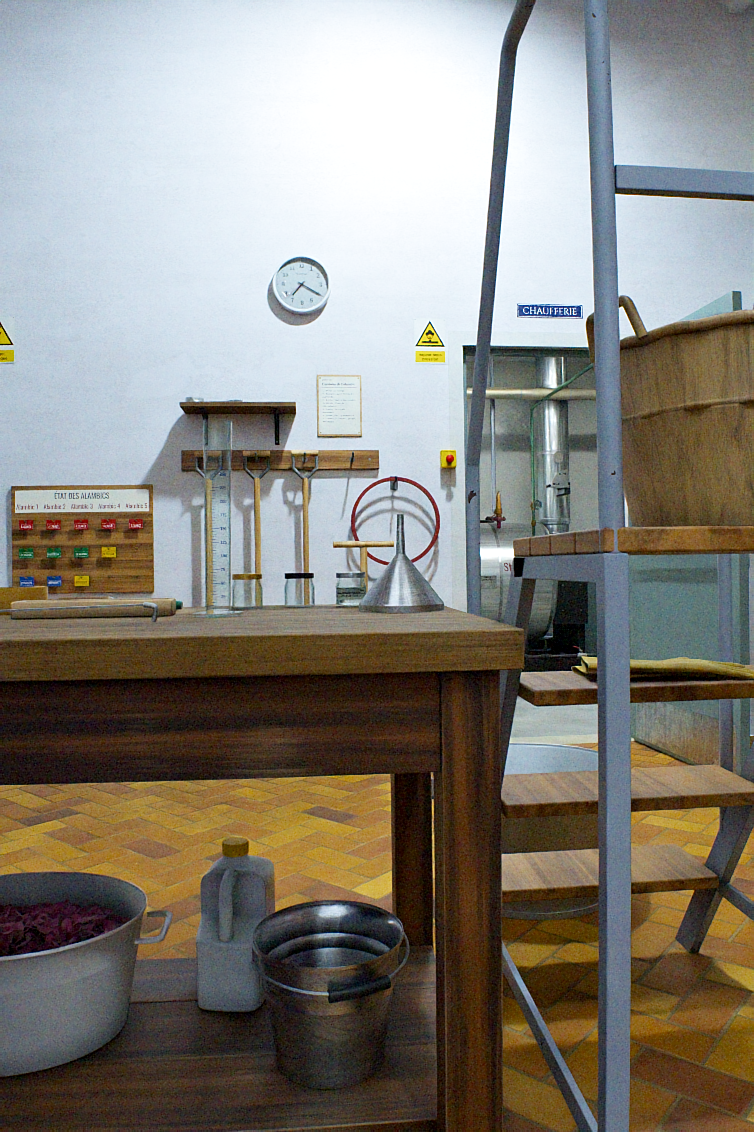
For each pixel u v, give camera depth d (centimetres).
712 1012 164.3
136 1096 111.0
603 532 91.6
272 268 407.0
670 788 159.3
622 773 91.2
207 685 97.0
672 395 102.5
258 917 138.3
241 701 97.3
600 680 92.8
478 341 157.4
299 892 232.5
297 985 110.9
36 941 125.5
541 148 420.2
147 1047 123.1
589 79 92.5
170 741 96.5
